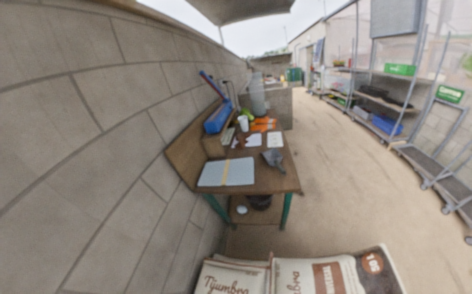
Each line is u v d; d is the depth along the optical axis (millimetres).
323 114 2852
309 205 1141
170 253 392
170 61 536
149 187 390
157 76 458
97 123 225
